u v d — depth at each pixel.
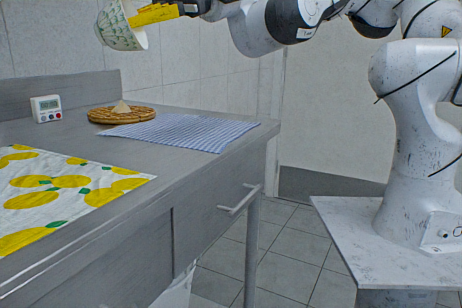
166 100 1.458
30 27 0.901
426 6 0.699
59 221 0.412
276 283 1.670
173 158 0.633
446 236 0.666
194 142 0.730
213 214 0.693
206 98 1.756
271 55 2.260
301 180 2.421
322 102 2.198
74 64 1.034
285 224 2.199
